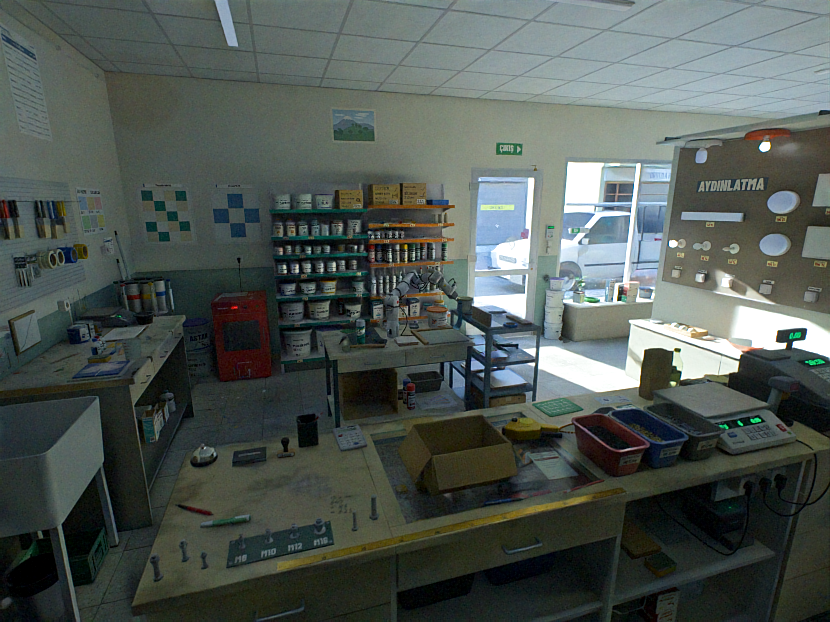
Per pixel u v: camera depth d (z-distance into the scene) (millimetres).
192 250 4637
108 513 2306
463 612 1482
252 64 3888
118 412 2323
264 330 4489
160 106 4266
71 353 2676
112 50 3541
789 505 1672
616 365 4988
